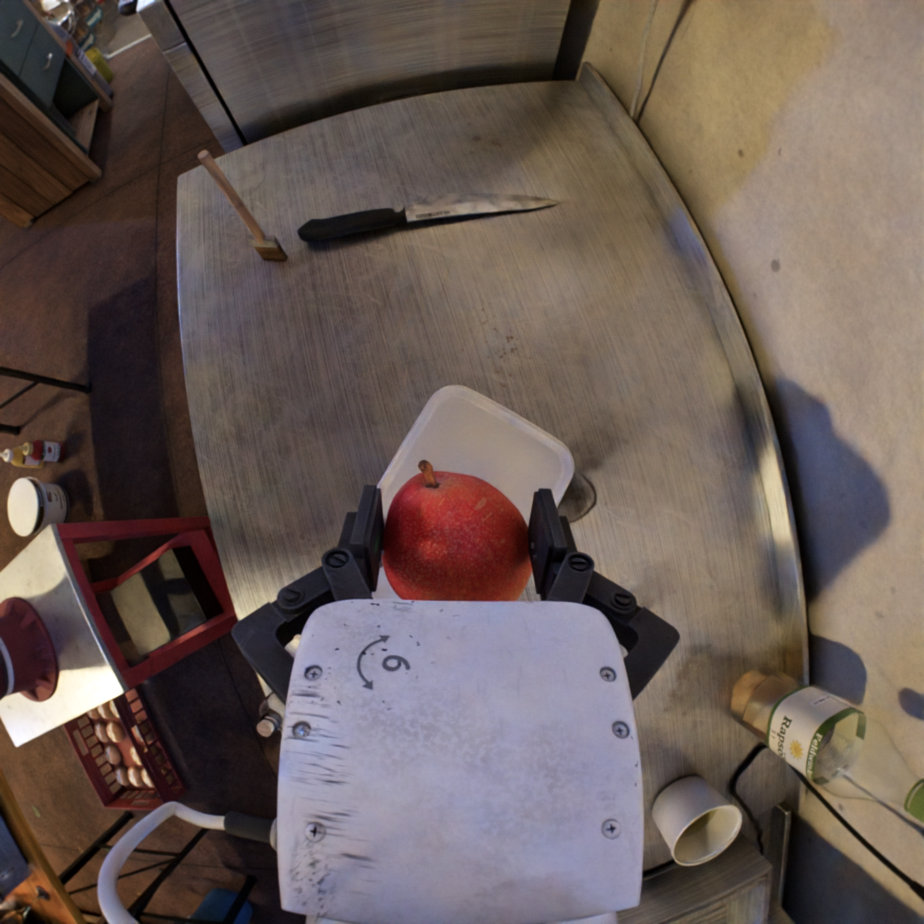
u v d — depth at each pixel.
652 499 0.451
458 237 0.465
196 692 1.297
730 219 0.392
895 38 0.122
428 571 0.186
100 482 1.332
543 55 0.451
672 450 0.454
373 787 0.082
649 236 0.466
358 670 0.111
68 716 0.525
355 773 0.085
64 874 0.797
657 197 0.461
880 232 0.213
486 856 0.069
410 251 0.464
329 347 0.459
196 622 0.995
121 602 0.996
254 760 1.286
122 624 1.307
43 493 1.184
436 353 0.458
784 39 0.196
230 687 1.300
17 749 1.267
